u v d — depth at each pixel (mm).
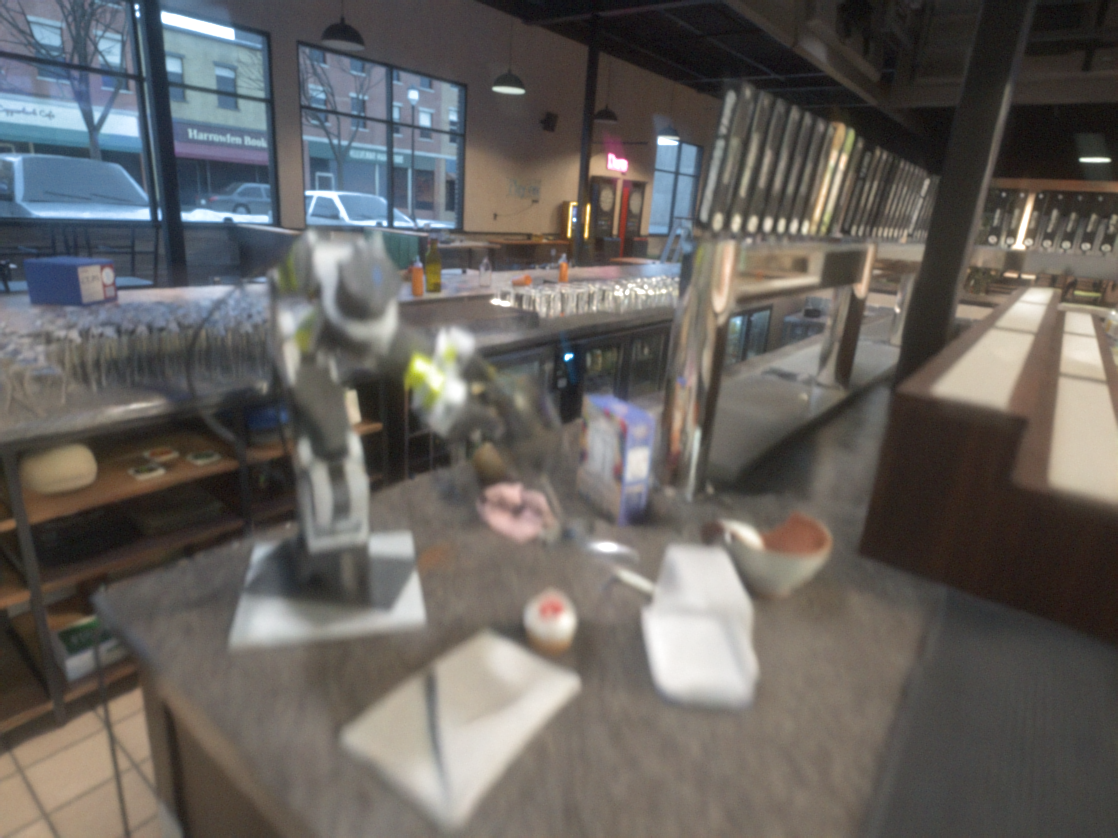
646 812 608
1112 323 3000
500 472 1267
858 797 641
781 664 825
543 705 714
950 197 2083
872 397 2161
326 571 865
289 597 855
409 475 2775
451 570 977
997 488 964
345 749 652
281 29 7365
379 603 855
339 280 612
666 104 14051
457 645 815
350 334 640
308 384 879
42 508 1742
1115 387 1640
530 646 823
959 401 982
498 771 640
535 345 3266
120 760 1798
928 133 16205
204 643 785
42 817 1624
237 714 684
